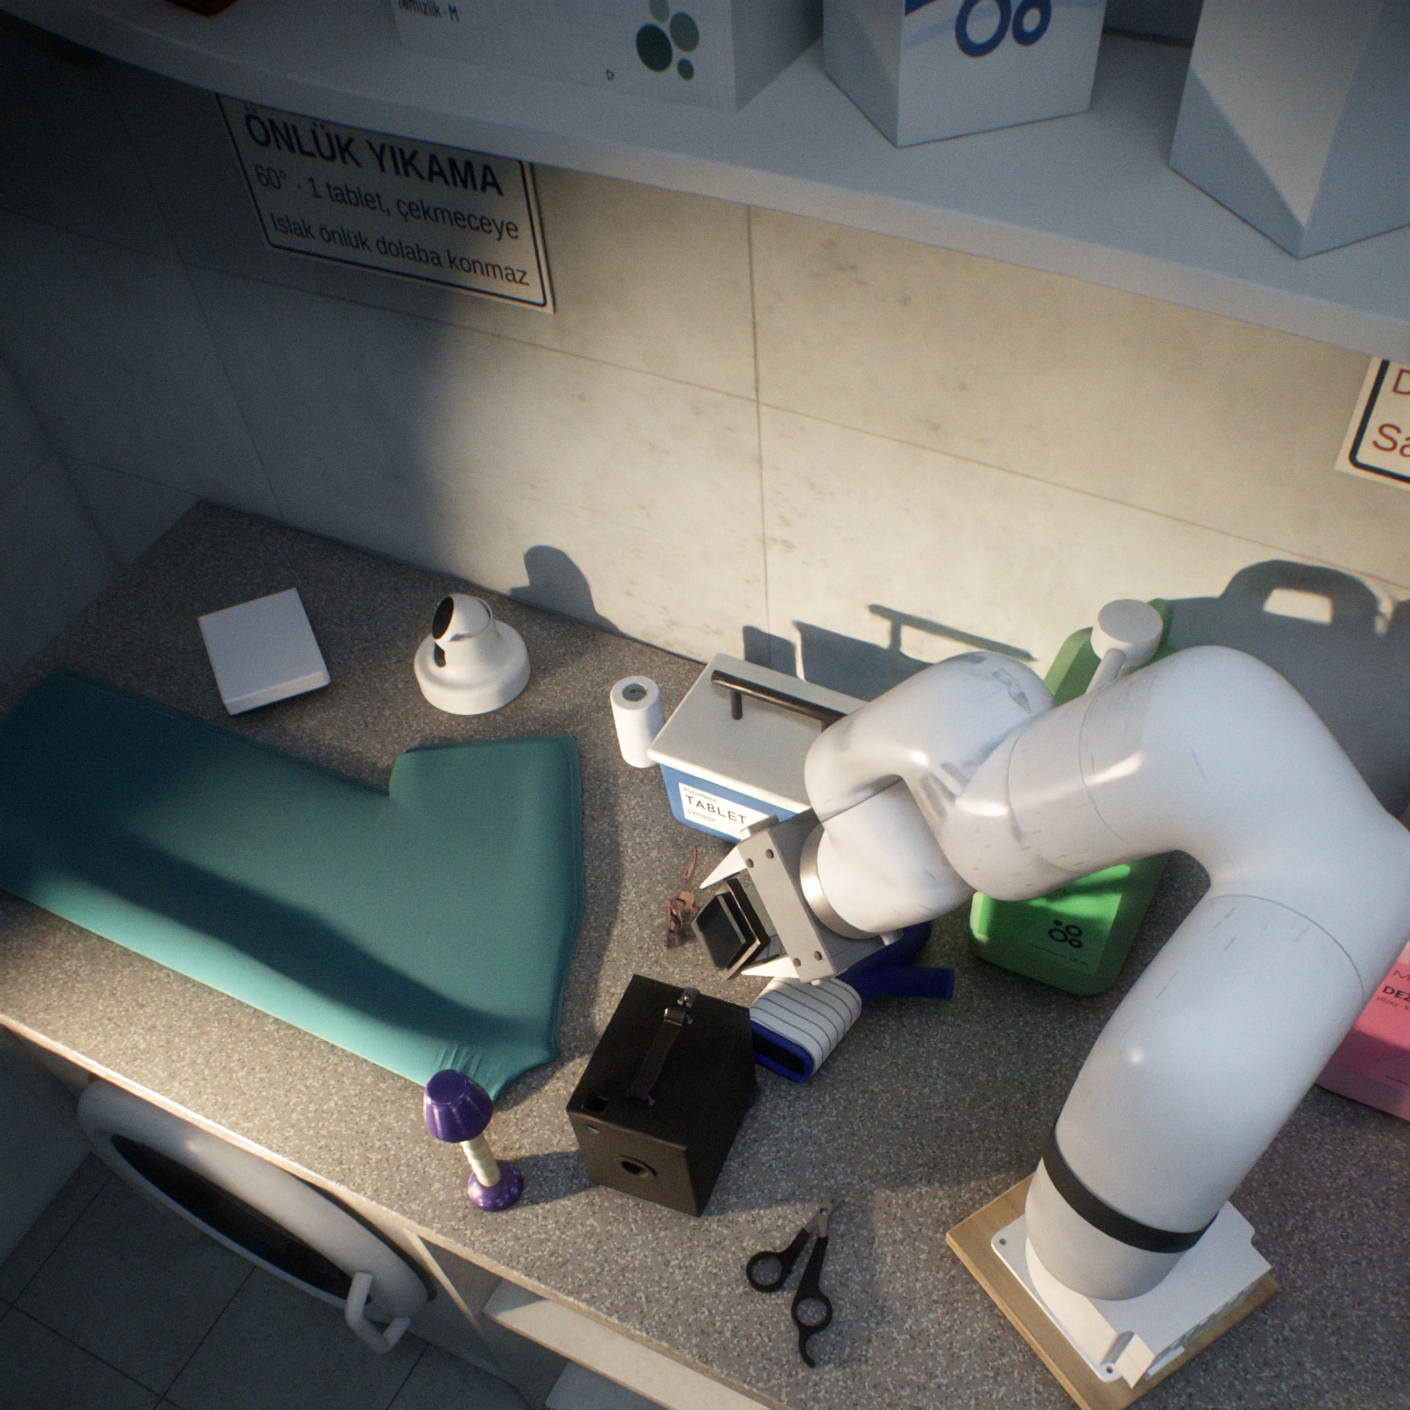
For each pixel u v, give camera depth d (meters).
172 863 1.173
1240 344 0.815
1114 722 0.540
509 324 1.071
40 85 1.096
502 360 1.106
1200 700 0.513
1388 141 0.551
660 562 1.216
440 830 1.183
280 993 1.081
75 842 1.188
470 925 1.127
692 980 1.102
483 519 1.281
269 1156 1.039
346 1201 1.332
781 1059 1.039
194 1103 1.055
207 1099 1.056
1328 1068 1.000
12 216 1.234
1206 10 0.570
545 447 1.166
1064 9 0.614
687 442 1.088
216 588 1.379
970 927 1.086
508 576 1.333
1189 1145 0.518
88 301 1.279
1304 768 0.515
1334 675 0.981
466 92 0.692
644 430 1.099
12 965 1.132
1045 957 1.049
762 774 1.092
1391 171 0.564
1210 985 0.502
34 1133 1.916
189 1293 1.917
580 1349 1.347
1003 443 0.954
